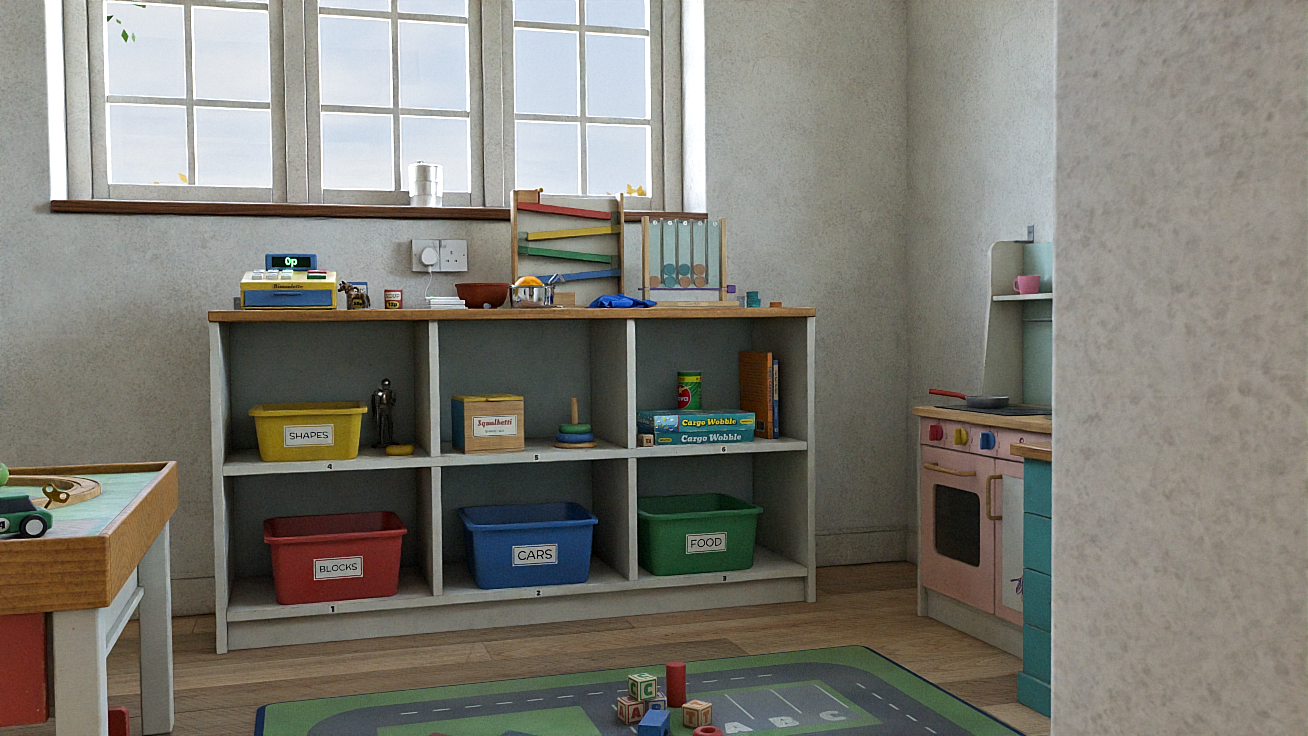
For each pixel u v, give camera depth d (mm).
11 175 2774
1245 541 568
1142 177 632
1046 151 2830
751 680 2324
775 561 3066
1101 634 672
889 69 3447
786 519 3108
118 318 2854
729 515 2918
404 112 3270
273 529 2866
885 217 3461
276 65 3157
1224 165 576
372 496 3022
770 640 2634
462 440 2774
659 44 3473
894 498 3503
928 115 3354
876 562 3481
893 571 3353
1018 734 2005
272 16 3149
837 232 3416
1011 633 2504
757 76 3325
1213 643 589
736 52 3304
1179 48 603
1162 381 620
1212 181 583
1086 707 686
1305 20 528
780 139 3353
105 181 3042
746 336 3313
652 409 3238
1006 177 2992
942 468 2652
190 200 3106
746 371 3169
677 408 3260
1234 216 570
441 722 2095
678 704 2161
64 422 2827
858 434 3460
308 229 2978
